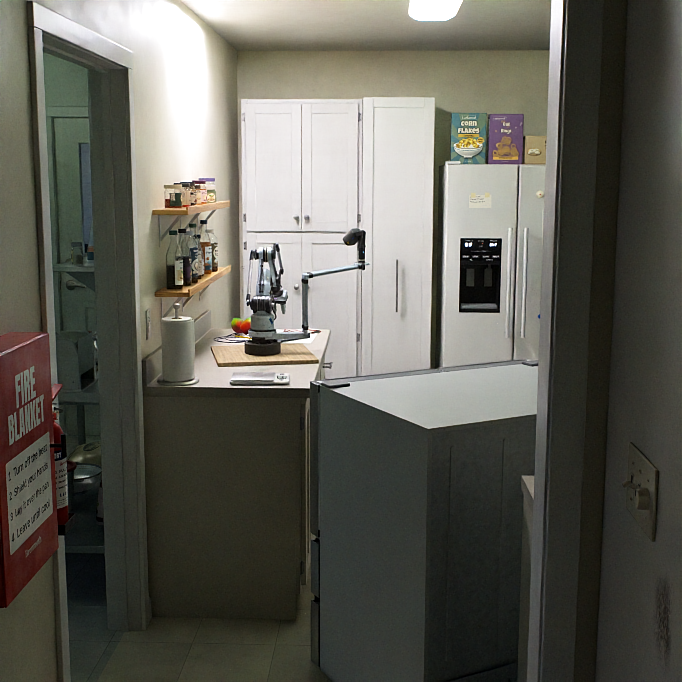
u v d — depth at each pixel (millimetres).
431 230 5639
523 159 5689
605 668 1823
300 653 3580
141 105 3679
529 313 5521
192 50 4669
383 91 6119
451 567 2825
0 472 2077
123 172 3476
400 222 5646
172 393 3722
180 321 3717
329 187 5788
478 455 2815
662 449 1472
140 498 3674
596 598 1881
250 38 5564
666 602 1445
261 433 3735
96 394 3817
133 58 3553
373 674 3089
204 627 3784
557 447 1820
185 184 4063
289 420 3722
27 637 2523
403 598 2890
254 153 5765
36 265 2564
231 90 5908
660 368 1487
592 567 1872
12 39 2383
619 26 1712
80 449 4979
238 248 6265
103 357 3587
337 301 5895
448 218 5453
